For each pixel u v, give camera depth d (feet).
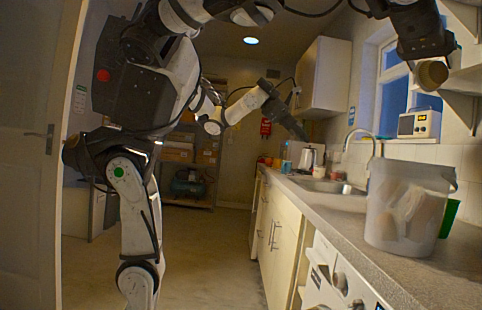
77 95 8.416
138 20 1.835
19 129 3.889
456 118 3.107
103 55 2.333
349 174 6.392
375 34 5.737
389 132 5.678
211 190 14.720
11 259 3.936
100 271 6.070
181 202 13.287
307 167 6.990
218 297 5.823
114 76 2.355
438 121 3.809
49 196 3.814
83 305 4.652
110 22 2.325
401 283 1.170
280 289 4.105
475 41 2.776
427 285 1.150
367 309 1.612
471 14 2.753
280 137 14.693
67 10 3.741
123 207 2.479
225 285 6.417
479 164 2.649
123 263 2.537
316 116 8.639
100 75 2.263
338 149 7.320
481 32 2.738
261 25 1.513
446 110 3.309
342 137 7.188
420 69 1.740
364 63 6.293
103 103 2.379
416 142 3.839
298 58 13.409
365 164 5.617
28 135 3.623
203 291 5.999
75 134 2.571
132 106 2.363
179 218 11.592
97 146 2.469
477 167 2.673
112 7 9.480
